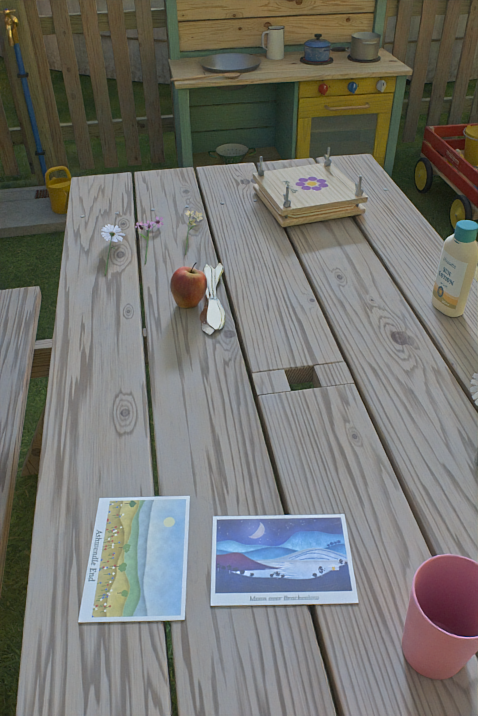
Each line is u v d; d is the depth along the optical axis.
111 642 0.568
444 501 0.684
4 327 1.401
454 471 0.717
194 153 3.002
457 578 0.531
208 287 0.996
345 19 2.713
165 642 0.572
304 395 0.818
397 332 0.919
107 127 2.895
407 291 1.002
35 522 0.671
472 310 0.959
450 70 4.150
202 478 0.715
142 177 1.355
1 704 1.179
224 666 0.550
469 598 0.533
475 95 3.090
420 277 1.033
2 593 1.360
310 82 2.527
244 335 0.919
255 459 0.735
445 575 0.532
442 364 0.862
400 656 0.554
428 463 0.726
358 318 0.947
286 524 0.664
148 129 2.935
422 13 2.785
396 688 0.532
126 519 0.671
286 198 1.137
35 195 2.823
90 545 0.648
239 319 0.949
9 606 1.337
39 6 4.268
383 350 0.887
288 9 2.648
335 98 2.589
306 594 0.601
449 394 0.816
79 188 1.318
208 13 2.607
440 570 0.528
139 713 0.520
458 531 0.654
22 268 2.408
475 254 0.871
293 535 0.653
